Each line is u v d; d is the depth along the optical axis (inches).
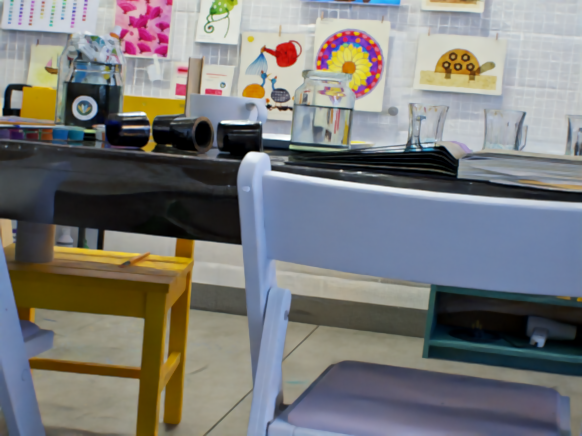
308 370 119.75
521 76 136.34
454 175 50.21
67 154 51.96
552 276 42.88
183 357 94.16
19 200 54.67
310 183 43.60
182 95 145.93
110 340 126.67
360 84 140.09
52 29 148.76
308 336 139.20
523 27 135.65
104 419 95.12
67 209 54.09
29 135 61.50
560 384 122.28
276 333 47.22
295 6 142.15
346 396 50.68
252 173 43.50
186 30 146.18
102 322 136.51
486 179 48.04
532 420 48.94
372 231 43.86
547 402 52.71
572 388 120.76
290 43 141.84
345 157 51.01
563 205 41.09
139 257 87.62
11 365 53.43
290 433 46.74
